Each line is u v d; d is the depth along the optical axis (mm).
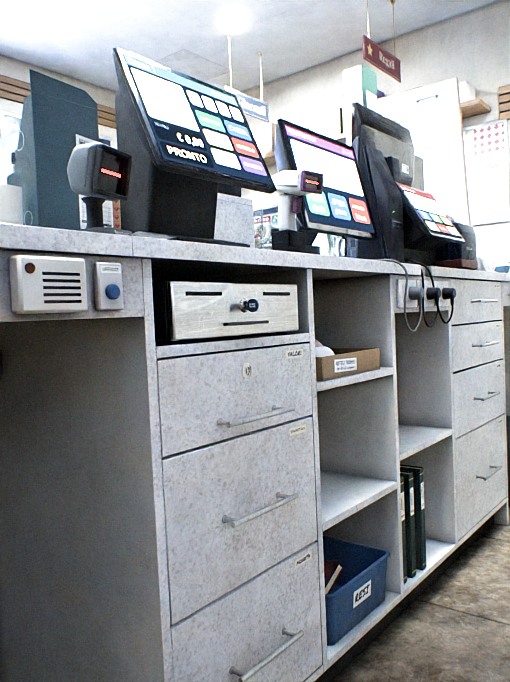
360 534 1681
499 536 2290
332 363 1367
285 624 1193
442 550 1894
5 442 1203
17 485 1184
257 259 1113
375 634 1607
